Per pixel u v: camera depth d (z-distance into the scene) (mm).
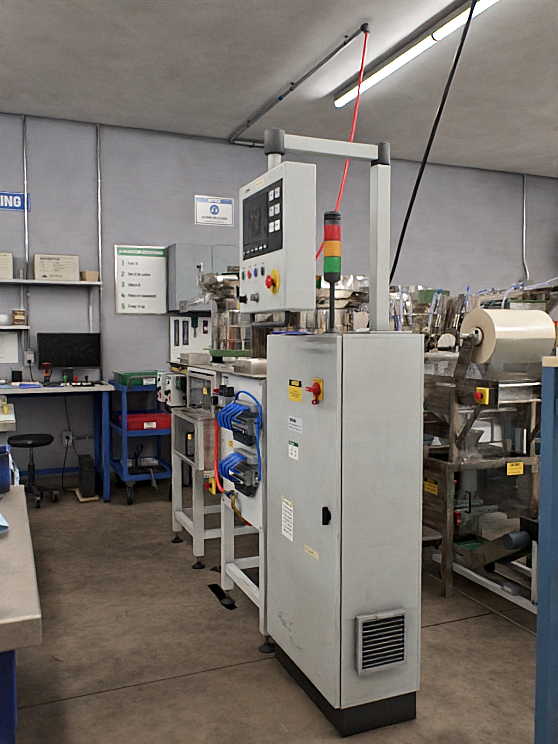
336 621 2117
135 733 2176
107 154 5617
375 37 3945
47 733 2176
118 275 5700
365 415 2116
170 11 3627
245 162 6088
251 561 3257
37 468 5534
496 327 3082
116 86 4729
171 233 5861
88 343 5507
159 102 5057
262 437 2676
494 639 2845
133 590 3387
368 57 4231
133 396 5808
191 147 5889
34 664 2630
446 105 5122
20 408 5458
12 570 1136
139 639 2845
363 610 2151
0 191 5314
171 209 5850
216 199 5999
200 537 3696
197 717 2267
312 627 2277
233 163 6045
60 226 5504
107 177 5627
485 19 3719
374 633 2154
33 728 2204
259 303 2090
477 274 7155
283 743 2124
